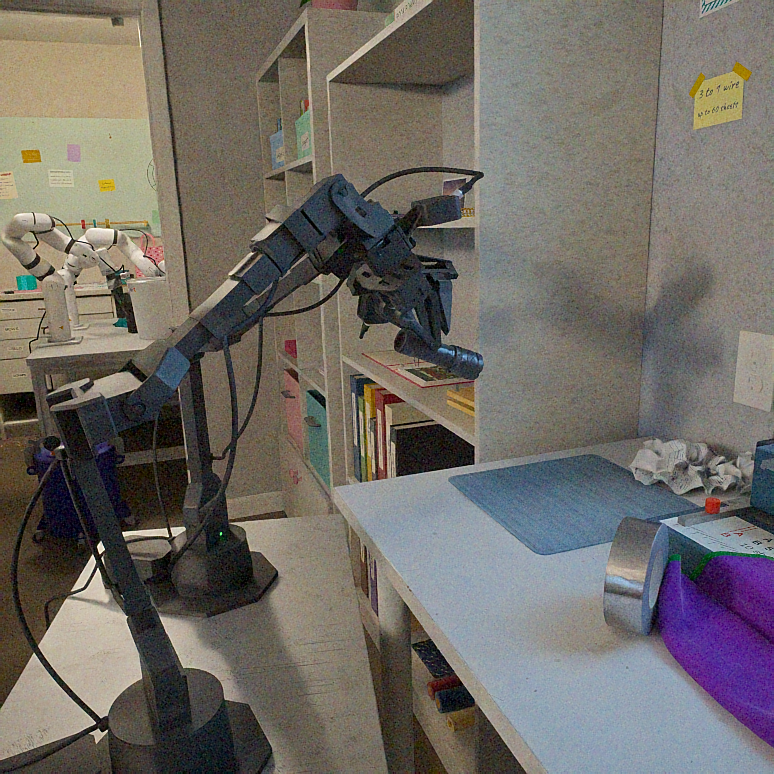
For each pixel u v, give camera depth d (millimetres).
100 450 2764
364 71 1701
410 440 1682
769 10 942
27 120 4401
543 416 1220
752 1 966
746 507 808
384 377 1686
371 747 788
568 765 507
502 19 1035
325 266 975
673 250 1162
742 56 991
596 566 791
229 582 1111
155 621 706
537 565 797
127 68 4542
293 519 1401
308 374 2384
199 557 1086
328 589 1130
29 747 806
